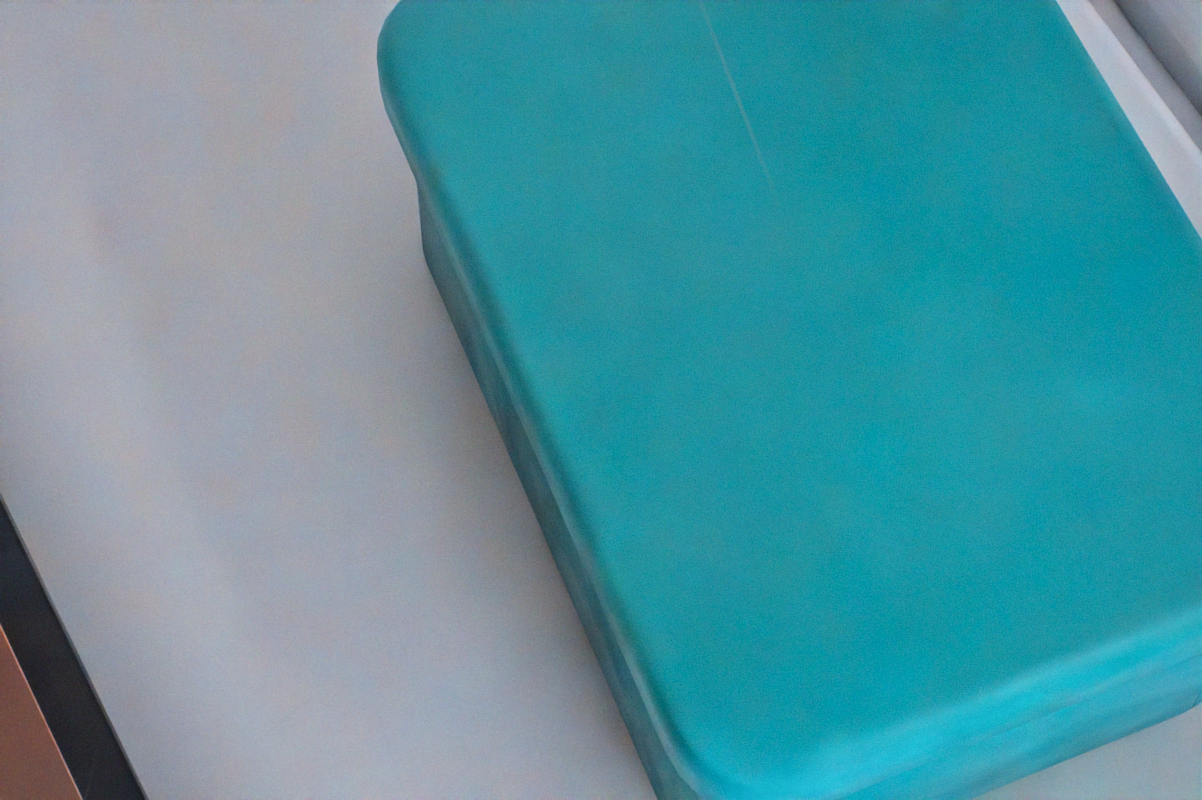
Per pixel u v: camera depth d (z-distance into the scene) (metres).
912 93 0.359
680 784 0.346
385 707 0.385
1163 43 0.463
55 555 0.397
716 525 0.326
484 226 0.348
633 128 0.356
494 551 0.398
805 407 0.334
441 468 0.405
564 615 0.392
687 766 0.316
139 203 0.429
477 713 0.384
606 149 0.354
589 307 0.341
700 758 0.313
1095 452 0.331
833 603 0.320
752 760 0.311
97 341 0.416
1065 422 0.334
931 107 0.358
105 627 0.391
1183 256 0.346
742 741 0.311
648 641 0.319
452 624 0.392
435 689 0.386
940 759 0.342
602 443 0.331
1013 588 0.322
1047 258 0.346
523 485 0.395
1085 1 0.453
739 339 0.339
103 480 0.403
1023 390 0.336
